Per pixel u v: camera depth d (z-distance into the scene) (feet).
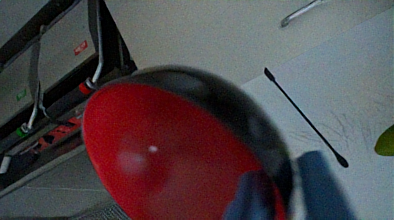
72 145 2.705
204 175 0.525
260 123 0.275
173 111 0.486
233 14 1.438
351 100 1.133
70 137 2.775
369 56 1.154
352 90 1.144
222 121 0.243
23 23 2.886
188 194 0.527
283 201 0.252
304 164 0.289
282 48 1.375
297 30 1.337
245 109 0.274
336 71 1.209
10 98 2.382
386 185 0.971
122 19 1.690
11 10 2.717
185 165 0.538
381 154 0.935
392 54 1.107
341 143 1.098
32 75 2.345
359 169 1.033
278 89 1.335
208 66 1.532
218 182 0.507
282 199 0.251
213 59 1.515
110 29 2.164
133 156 0.517
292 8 1.330
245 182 0.323
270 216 0.290
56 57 2.127
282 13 1.350
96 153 0.460
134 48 1.690
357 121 1.093
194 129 0.508
